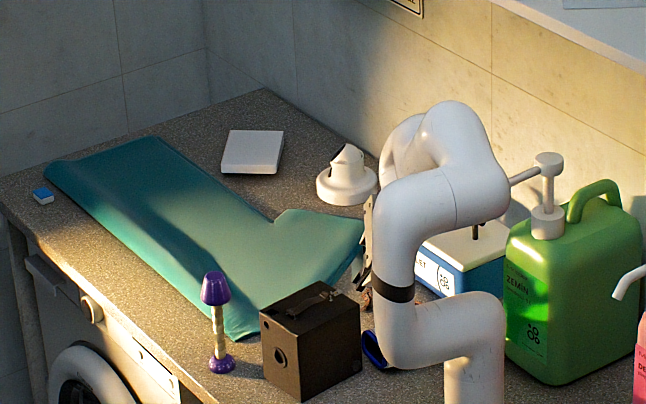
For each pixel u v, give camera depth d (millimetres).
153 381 2924
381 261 2129
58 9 3397
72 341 3211
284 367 2551
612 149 2592
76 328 3168
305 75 3312
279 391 2578
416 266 2800
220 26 3546
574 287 2468
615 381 2562
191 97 3670
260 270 2853
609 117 2574
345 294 2797
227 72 3588
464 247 2722
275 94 3441
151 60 3573
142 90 3590
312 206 3046
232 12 3482
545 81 2678
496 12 2727
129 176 3150
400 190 2092
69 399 3257
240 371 2627
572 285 2464
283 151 3226
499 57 2759
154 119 3637
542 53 2661
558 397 2534
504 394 2546
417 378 2591
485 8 2748
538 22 2274
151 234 2944
